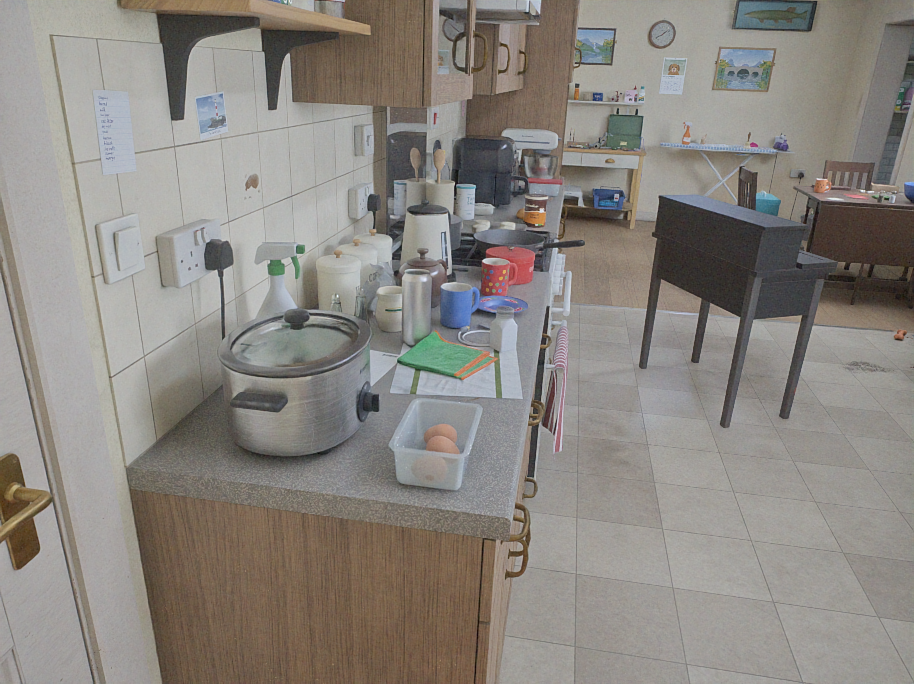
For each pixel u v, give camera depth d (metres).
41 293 0.824
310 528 1.028
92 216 0.914
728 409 3.117
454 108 3.479
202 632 1.150
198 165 1.160
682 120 7.289
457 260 2.243
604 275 5.517
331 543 1.032
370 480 1.037
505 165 3.056
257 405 0.994
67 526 0.926
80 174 0.885
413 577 1.029
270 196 1.450
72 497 0.913
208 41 1.163
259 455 1.091
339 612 1.081
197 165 1.157
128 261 0.978
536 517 2.465
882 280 4.914
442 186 2.752
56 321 0.849
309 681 1.150
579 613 2.032
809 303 3.035
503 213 3.058
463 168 3.080
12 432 0.822
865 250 4.820
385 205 2.359
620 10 7.007
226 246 1.155
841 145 6.896
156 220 1.057
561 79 3.710
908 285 4.895
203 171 1.178
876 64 6.252
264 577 1.080
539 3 2.371
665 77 7.160
